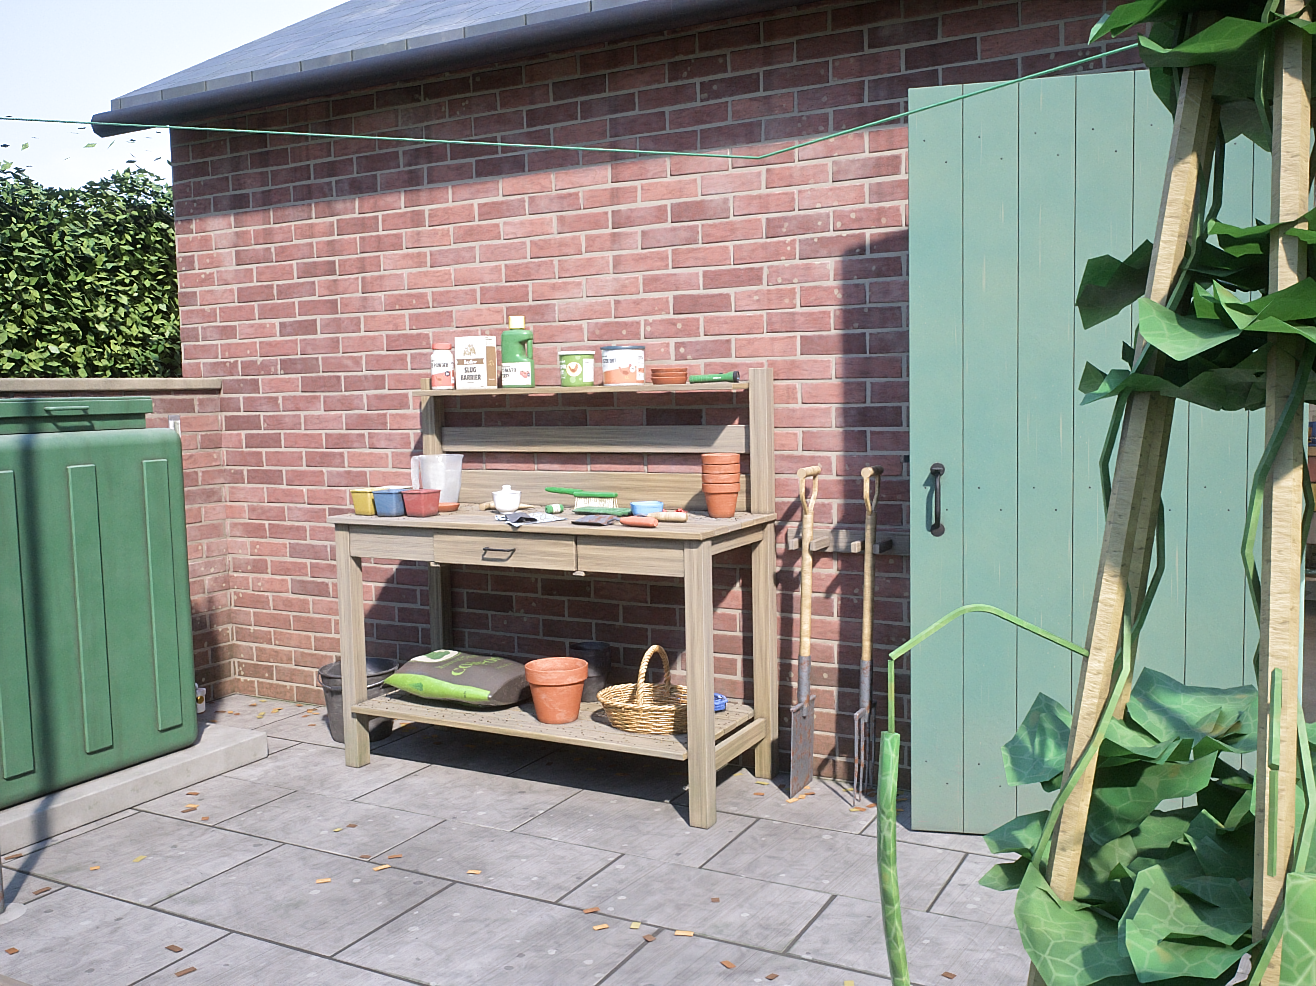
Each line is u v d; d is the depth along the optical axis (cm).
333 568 469.6
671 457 392.7
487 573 433.6
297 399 471.2
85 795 349.9
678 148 381.9
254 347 480.0
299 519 476.2
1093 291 53.3
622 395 399.7
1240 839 48.7
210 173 483.8
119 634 367.8
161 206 618.6
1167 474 306.2
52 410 347.6
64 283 560.5
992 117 308.5
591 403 405.9
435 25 417.7
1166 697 59.7
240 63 473.9
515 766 396.5
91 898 298.5
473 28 392.4
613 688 372.6
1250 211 296.3
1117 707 57.8
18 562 336.6
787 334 369.8
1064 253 307.3
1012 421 313.9
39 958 266.8
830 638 371.3
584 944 267.8
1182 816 55.5
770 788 369.1
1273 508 40.9
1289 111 42.3
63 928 281.8
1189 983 50.8
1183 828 54.4
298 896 296.9
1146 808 49.9
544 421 415.6
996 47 332.3
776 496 376.0
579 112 398.7
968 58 336.3
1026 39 328.4
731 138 372.9
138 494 372.8
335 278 456.5
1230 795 55.2
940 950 261.0
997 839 54.2
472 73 418.0
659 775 383.8
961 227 312.6
